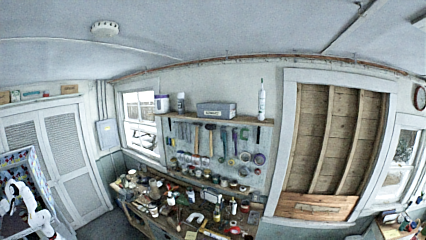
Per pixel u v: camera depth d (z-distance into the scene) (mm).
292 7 335
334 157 867
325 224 841
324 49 648
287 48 782
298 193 1010
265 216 1163
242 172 1204
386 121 534
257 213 1121
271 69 961
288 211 1067
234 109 1065
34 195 664
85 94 1523
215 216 1049
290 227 1071
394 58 317
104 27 371
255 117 1053
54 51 415
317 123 913
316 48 668
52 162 1048
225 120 963
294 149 998
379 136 597
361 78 612
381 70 465
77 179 1384
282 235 1125
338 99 796
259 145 1091
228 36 683
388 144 523
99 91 1784
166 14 427
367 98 655
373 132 653
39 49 309
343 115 792
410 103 352
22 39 157
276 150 1052
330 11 279
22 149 597
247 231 927
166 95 1294
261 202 1188
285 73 901
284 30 531
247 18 470
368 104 657
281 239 1136
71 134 1356
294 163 1049
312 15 345
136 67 1352
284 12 379
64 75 964
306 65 831
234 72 1100
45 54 389
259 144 1089
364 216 639
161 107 1285
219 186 1233
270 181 1115
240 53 1018
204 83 1243
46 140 993
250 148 1131
